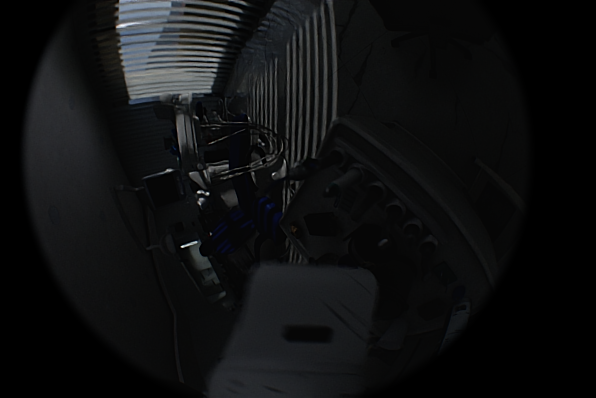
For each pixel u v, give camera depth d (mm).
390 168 202
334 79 1074
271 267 61
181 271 2854
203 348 1022
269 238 833
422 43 469
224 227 1670
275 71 1608
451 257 98
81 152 883
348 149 237
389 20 266
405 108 707
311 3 974
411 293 145
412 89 636
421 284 133
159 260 2567
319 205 341
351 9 737
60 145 435
